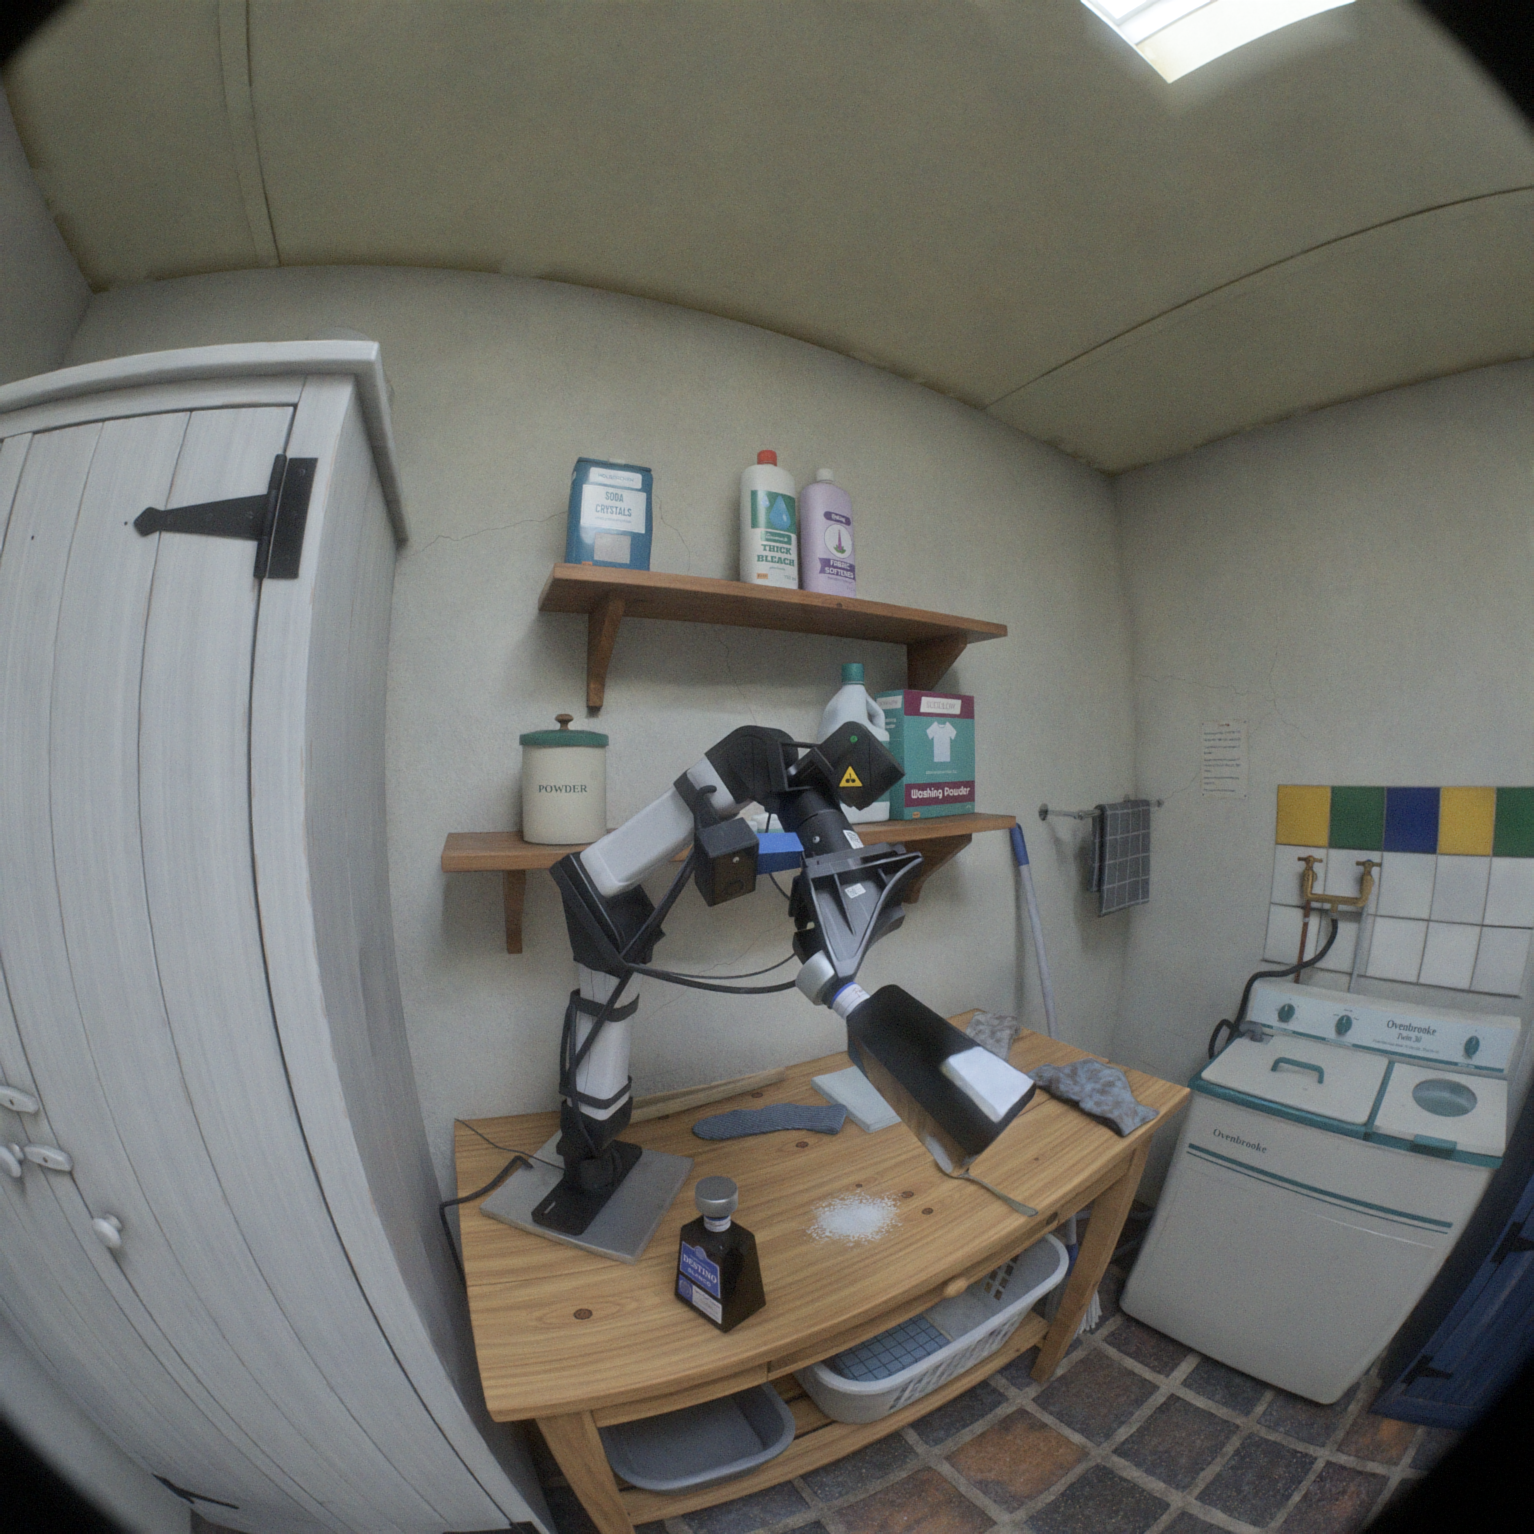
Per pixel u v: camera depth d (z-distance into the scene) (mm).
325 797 431
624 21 356
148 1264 233
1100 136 459
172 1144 283
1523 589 490
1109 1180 714
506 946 834
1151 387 1065
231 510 336
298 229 576
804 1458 558
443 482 803
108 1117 255
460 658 818
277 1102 337
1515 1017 418
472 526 824
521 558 857
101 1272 194
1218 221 530
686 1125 828
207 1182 292
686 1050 950
